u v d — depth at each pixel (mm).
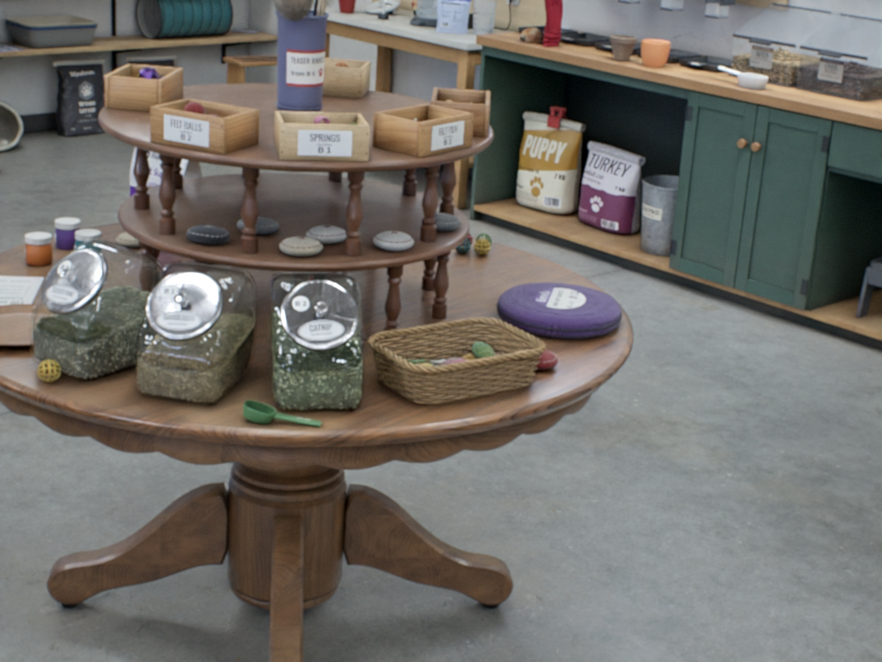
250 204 2913
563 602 3667
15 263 3452
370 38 7498
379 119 2944
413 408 2765
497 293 3465
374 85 8310
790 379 5272
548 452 4530
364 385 2860
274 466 2699
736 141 5878
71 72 8157
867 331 5617
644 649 3482
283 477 3349
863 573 3913
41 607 3494
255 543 3386
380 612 3566
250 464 2698
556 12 6548
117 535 3853
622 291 6142
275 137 2890
